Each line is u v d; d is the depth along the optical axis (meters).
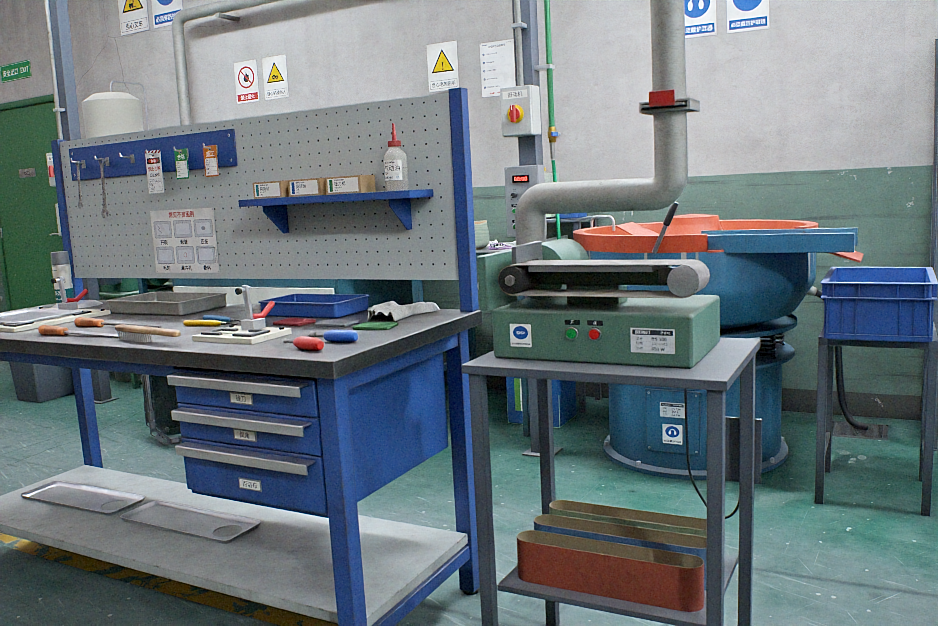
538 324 1.744
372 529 2.439
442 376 2.310
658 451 3.297
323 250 2.526
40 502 2.788
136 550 2.363
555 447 3.710
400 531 2.414
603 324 1.675
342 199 2.303
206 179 2.709
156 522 2.563
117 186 2.920
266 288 4.349
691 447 3.228
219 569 2.217
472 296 2.299
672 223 3.399
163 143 2.766
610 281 1.756
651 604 1.727
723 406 1.530
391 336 1.982
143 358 2.007
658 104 1.844
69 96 4.772
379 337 1.977
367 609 1.965
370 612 1.950
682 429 3.233
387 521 2.493
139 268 2.933
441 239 2.322
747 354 1.711
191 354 1.924
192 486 2.050
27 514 2.680
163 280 5.551
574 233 3.454
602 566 1.768
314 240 2.536
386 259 2.421
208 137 2.665
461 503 2.370
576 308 1.743
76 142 2.990
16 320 2.530
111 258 2.997
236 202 2.662
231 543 2.385
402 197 2.208
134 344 2.063
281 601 2.041
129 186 2.891
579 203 2.012
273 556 2.285
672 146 1.882
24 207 6.717
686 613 1.687
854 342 2.778
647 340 1.636
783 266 3.039
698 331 1.640
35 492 2.885
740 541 1.922
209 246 2.748
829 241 2.801
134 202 2.891
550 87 3.372
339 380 1.794
